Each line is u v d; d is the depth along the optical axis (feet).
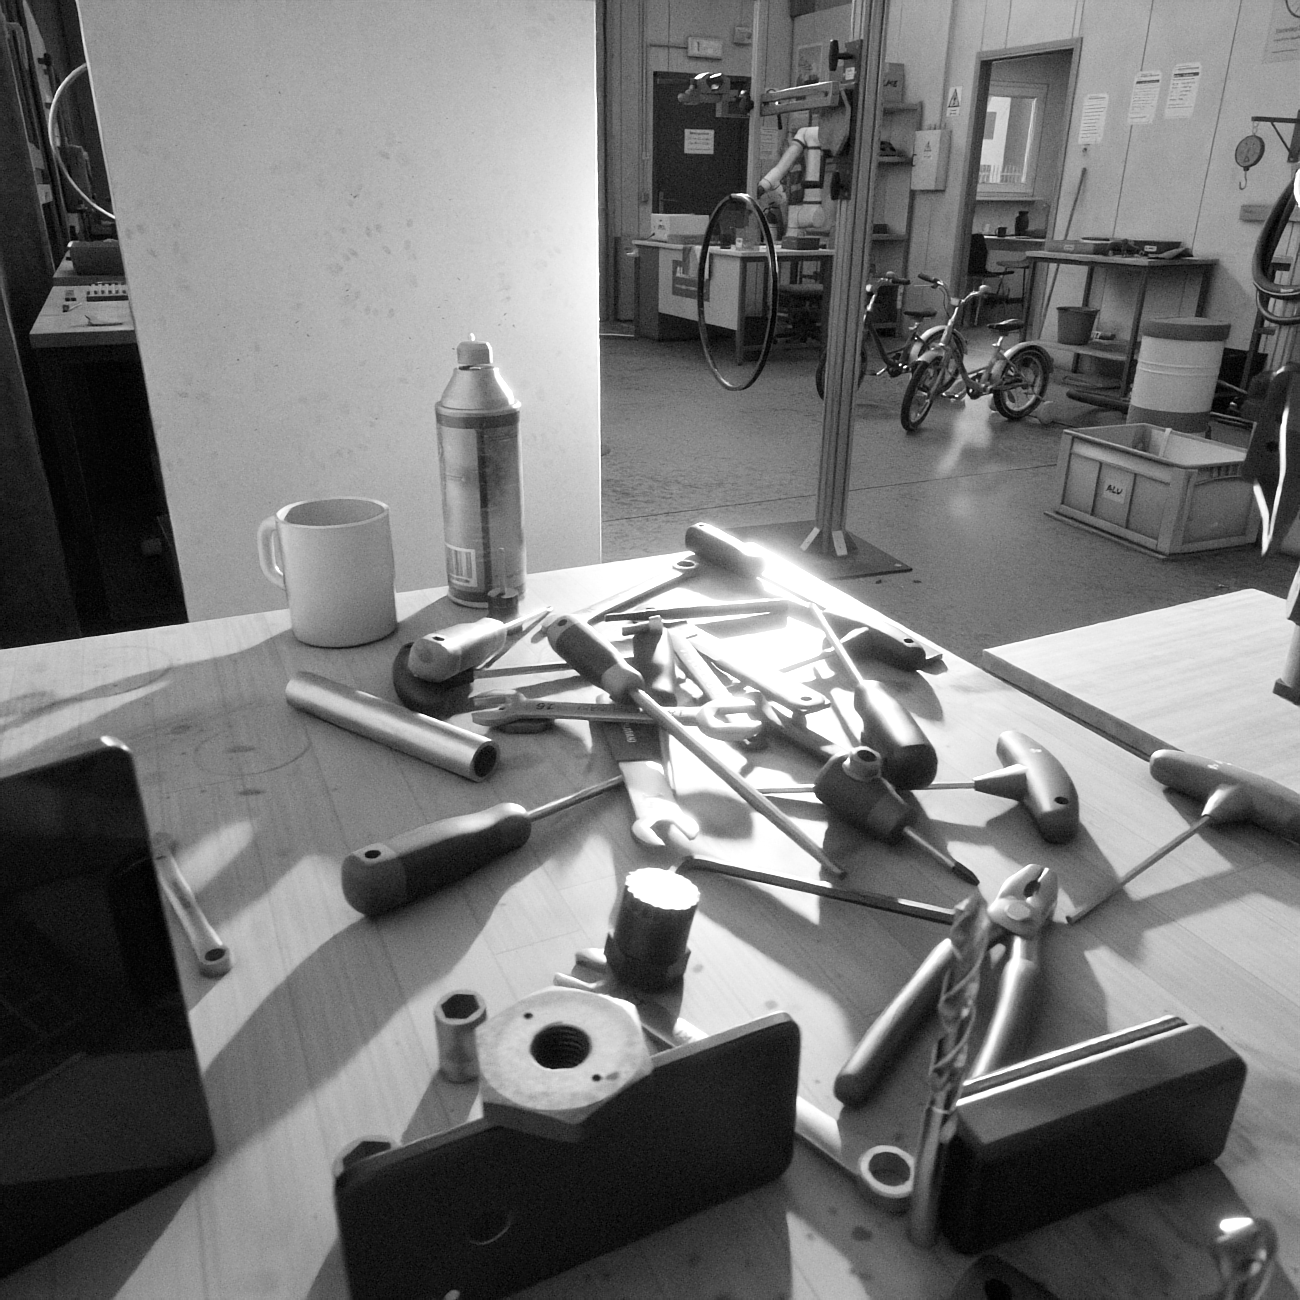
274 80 4.047
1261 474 1.573
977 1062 1.289
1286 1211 1.151
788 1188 1.171
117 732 2.125
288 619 2.686
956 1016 0.993
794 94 10.392
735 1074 1.079
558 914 1.608
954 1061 1.018
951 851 1.773
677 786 1.956
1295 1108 1.281
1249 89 19.592
